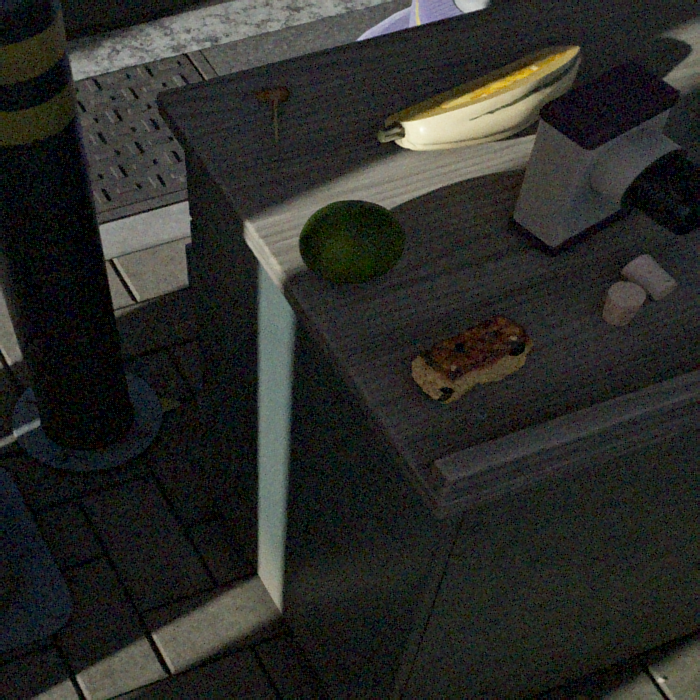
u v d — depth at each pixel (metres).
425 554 1.080
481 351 0.974
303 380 1.186
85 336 1.653
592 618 1.467
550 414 0.997
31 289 1.547
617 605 1.461
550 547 1.166
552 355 1.027
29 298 1.566
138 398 1.953
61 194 1.411
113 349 1.733
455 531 1.026
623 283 1.028
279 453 1.391
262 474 1.511
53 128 1.323
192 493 1.879
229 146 1.135
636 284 1.028
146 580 1.803
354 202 1.014
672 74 1.204
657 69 1.207
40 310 1.586
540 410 0.999
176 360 2.005
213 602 1.789
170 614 1.777
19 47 1.212
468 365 0.971
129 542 1.833
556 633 1.460
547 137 0.981
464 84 1.158
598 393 1.009
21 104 1.275
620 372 1.021
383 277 1.063
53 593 1.780
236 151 1.132
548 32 1.229
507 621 1.329
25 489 1.872
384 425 0.989
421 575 1.116
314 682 1.732
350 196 1.109
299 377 1.194
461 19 1.234
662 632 1.690
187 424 1.941
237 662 1.743
